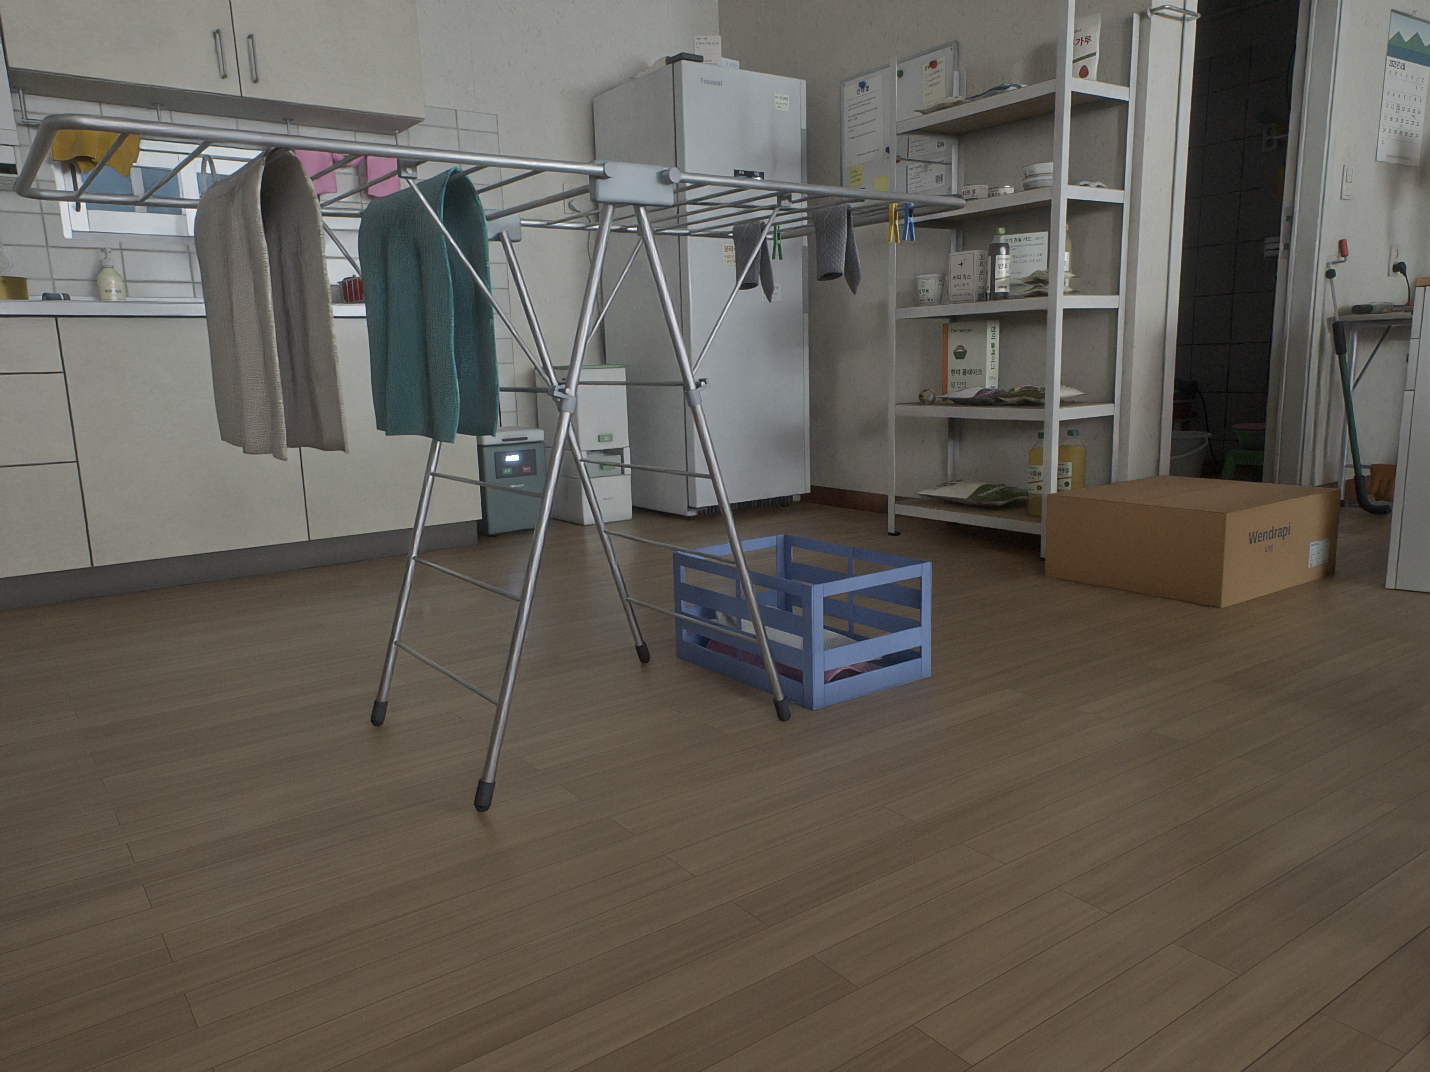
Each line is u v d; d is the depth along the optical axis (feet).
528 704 6.635
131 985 3.780
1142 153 10.348
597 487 13.617
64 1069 3.353
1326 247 12.608
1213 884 4.228
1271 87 17.143
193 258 11.755
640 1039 3.370
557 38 13.946
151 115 11.365
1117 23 10.401
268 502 10.821
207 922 4.177
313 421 4.854
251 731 6.322
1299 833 4.644
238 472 10.618
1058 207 9.871
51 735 6.387
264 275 4.310
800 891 4.245
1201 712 6.153
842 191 5.695
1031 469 10.803
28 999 3.730
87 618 9.356
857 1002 3.524
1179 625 8.022
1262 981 3.597
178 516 10.351
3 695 7.213
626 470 13.845
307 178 4.330
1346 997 3.508
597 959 3.816
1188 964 3.698
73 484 9.809
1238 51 17.490
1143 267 10.589
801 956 3.795
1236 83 17.572
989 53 11.642
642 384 5.924
